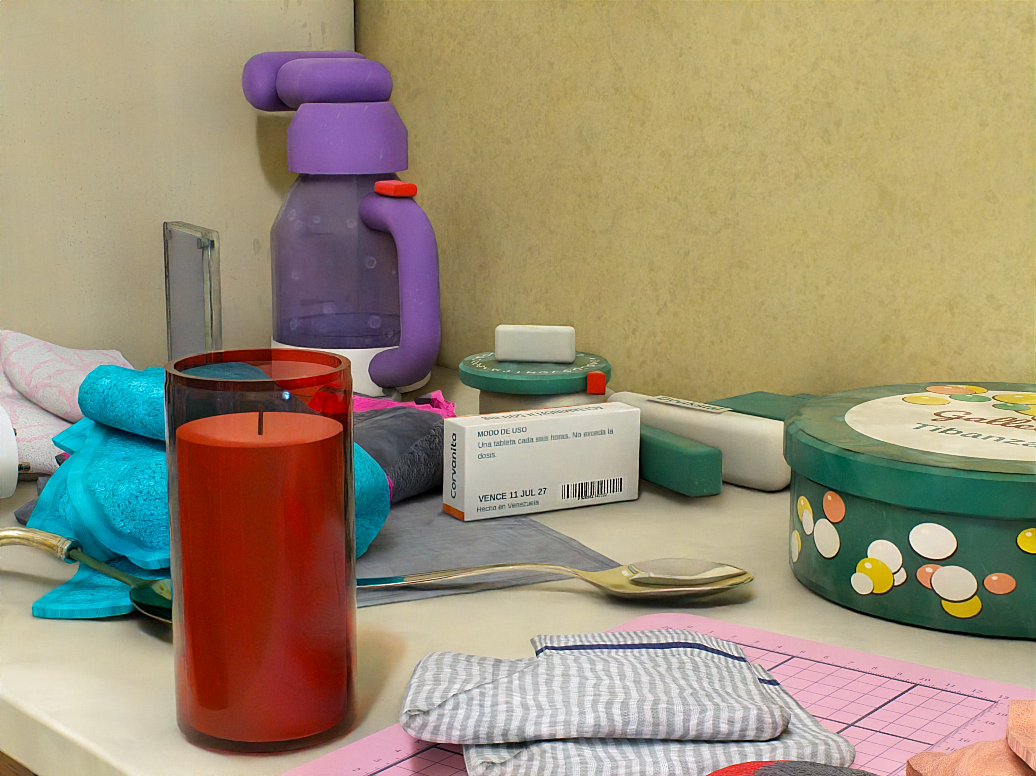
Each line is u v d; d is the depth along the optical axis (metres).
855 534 0.780
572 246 1.213
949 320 0.996
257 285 1.330
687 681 0.642
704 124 1.112
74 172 1.230
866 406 0.861
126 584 0.780
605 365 1.065
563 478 0.941
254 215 1.320
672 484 0.955
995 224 0.967
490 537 0.895
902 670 0.712
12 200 1.206
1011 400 0.874
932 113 0.988
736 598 0.807
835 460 0.780
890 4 1.000
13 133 1.199
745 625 0.772
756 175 1.086
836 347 1.057
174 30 1.260
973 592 0.753
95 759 0.646
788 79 1.059
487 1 1.246
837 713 0.669
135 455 0.846
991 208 0.968
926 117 0.991
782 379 1.091
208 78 1.281
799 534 0.822
